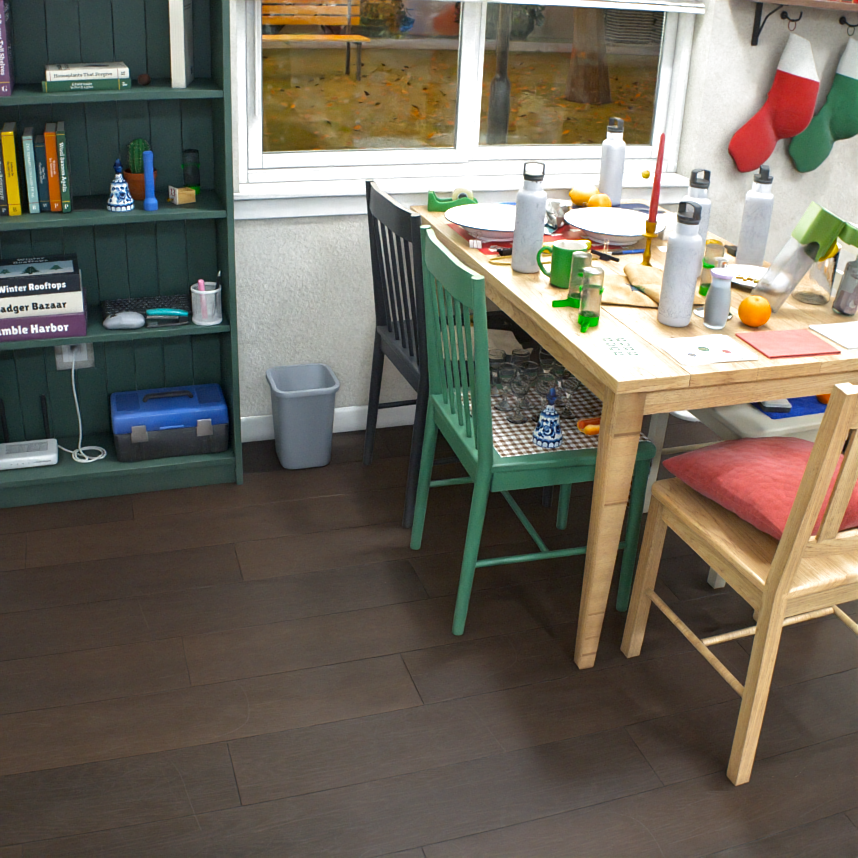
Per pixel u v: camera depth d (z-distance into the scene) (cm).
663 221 276.4
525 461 218.5
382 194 256.4
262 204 286.3
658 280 237.9
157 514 276.8
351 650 228.5
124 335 263.9
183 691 213.2
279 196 285.4
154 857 173.1
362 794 189.5
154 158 270.0
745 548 190.1
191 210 256.9
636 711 213.2
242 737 201.8
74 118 258.8
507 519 282.4
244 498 286.7
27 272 255.9
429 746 201.9
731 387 203.9
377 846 178.2
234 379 278.5
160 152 269.8
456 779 194.0
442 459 271.5
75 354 288.8
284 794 188.5
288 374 306.2
